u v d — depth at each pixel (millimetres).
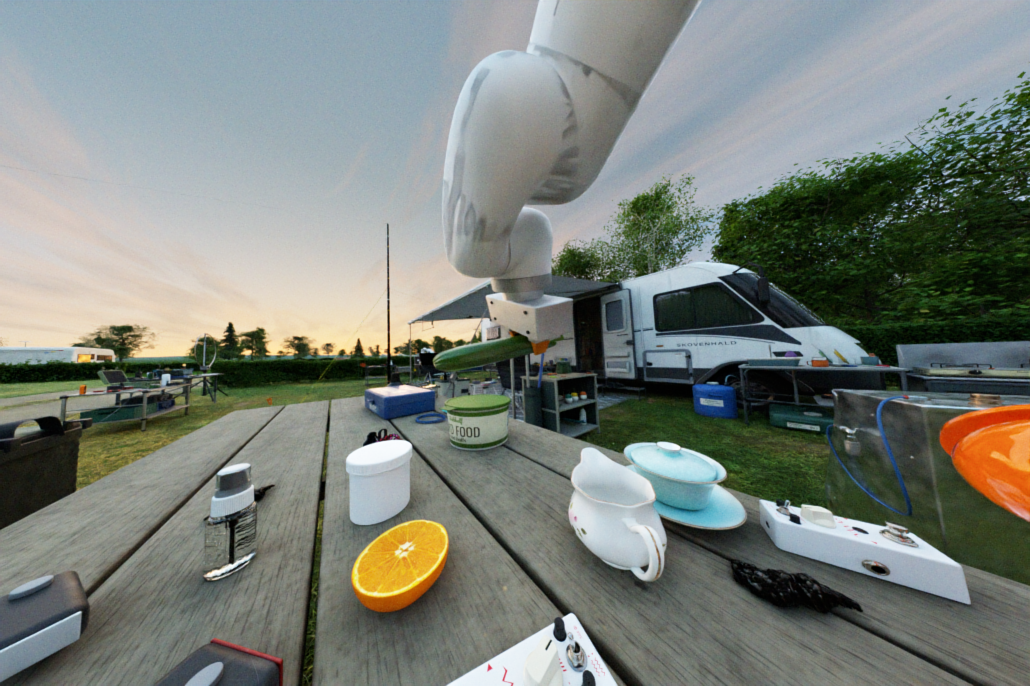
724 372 3084
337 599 167
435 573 164
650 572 145
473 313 5057
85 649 141
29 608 138
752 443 1730
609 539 175
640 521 178
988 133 5316
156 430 2418
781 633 141
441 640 142
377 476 246
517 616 154
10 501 415
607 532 178
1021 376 1335
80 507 284
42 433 464
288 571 191
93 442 2080
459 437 434
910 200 10246
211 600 169
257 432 586
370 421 647
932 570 162
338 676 127
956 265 4726
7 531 245
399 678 125
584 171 158
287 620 155
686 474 232
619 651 135
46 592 148
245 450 455
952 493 411
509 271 237
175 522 253
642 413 2612
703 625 146
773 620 148
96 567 199
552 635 123
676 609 156
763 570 177
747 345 2615
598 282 3424
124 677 128
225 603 167
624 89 122
